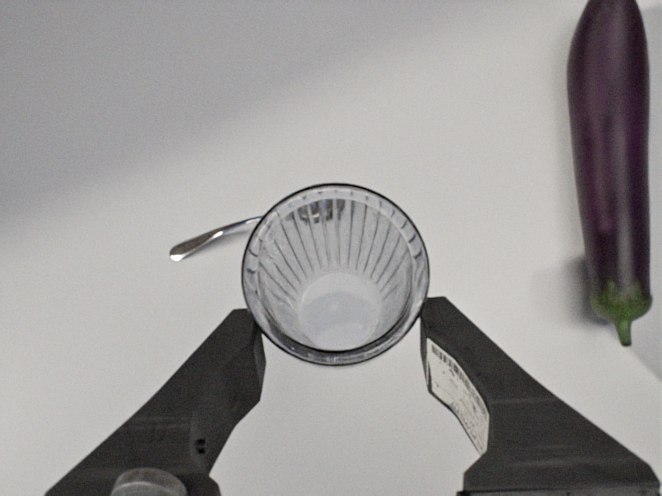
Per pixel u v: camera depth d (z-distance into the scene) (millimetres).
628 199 319
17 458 374
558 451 130
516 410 142
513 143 376
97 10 440
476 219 368
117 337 382
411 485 340
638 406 333
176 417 150
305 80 405
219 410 167
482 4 400
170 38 426
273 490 349
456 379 167
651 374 336
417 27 402
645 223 318
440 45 397
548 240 360
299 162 392
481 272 361
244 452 356
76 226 403
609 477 123
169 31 428
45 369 384
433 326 176
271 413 359
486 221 367
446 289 361
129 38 431
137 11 435
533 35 390
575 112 345
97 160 412
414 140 385
